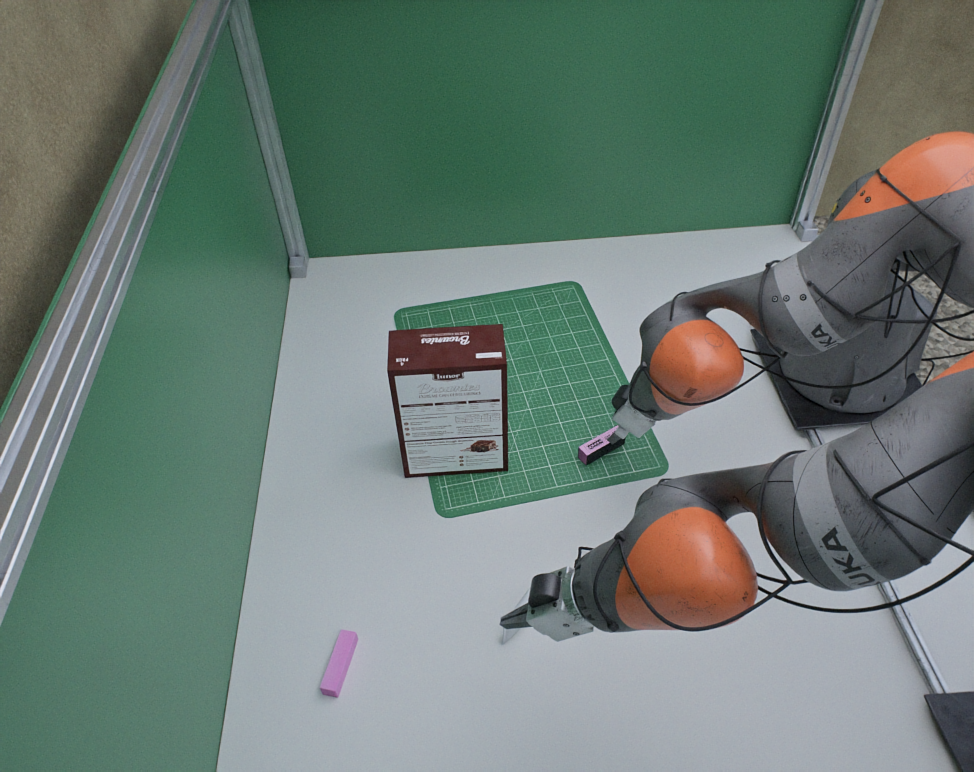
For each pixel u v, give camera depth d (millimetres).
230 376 1338
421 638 1251
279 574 1338
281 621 1278
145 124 1018
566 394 1610
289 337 1756
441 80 1666
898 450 683
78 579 772
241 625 1275
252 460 1436
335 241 1931
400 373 1273
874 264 974
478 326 1337
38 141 957
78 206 1048
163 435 1019
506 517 1406
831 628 1247
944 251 926
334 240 1929
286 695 1194
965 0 2718
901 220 940
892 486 658
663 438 1525
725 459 1486
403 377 1280
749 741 1131
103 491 839
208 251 1271
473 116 1730
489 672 1210
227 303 1355
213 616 1161
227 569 1243
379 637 1254
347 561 1352
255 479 1447
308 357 1709
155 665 940
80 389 723
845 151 3081
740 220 1988
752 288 1068
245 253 1502
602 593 877
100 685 801
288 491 1459
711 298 1137
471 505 1423
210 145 1330
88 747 769
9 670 651
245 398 1421
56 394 683
